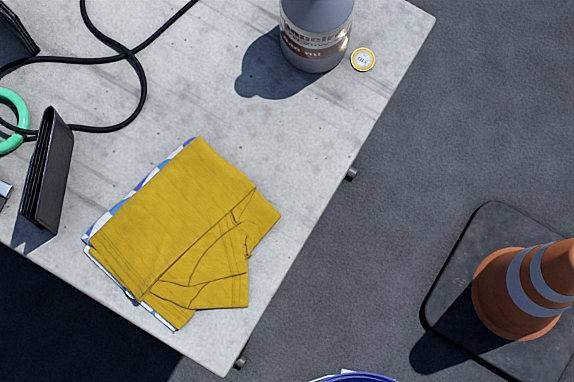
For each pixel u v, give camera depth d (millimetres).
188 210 1101
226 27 1163
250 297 1098
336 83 1150
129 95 1146
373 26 1164
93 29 1156
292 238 1112
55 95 1146
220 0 1170
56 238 1112
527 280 1538
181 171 1103
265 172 1128
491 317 1758
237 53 1157
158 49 1158
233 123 1139
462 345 1780
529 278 1529
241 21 1165
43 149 1057
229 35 1161
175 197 1103
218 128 1138
